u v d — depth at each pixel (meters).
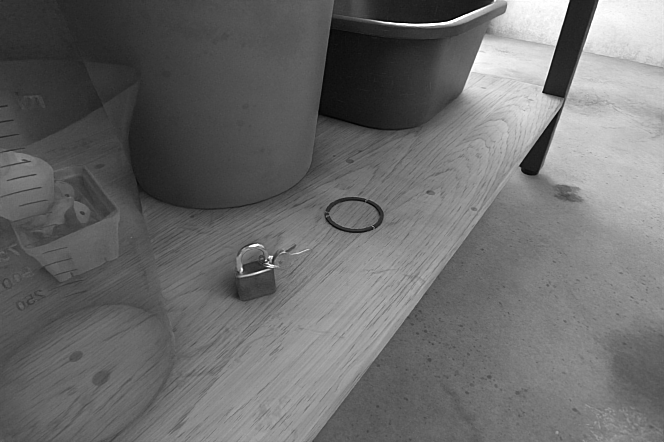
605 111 1.137
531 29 1.759
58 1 0.327
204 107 0.348
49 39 0.520
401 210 0.435
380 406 0.436
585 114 1.113
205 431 0.246
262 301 0.330
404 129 0.598
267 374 0.278
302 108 0.408
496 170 0.508
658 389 0.452
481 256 0.633
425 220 0.422
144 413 0.253
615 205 0.755
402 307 0.328
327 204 0.441
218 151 0.380
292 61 0.361
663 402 0.439
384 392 0.450
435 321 0.530
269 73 0.351
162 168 0.397
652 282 0.592
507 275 0.600
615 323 0.530
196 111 0.350
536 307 0.551
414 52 0.506
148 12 0.293
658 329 0.522
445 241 0.396
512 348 0.498
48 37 0.518
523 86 0.769
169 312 0.319
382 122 0.583
